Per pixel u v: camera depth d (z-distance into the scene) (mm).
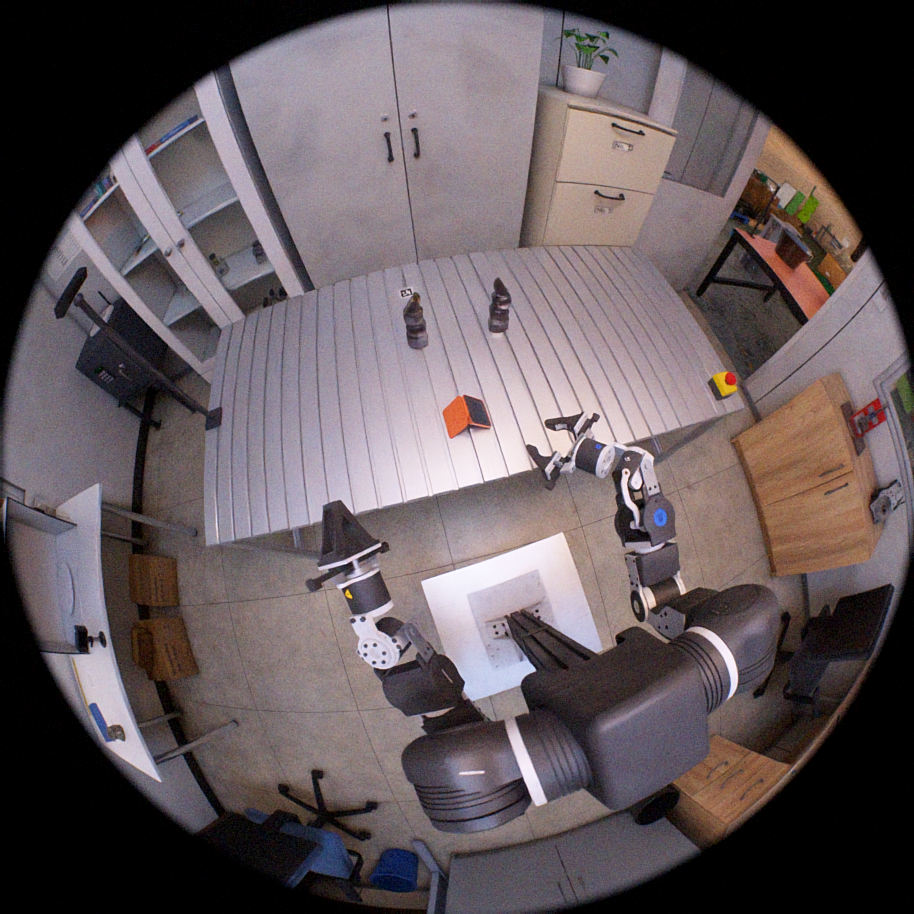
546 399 780
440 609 887
